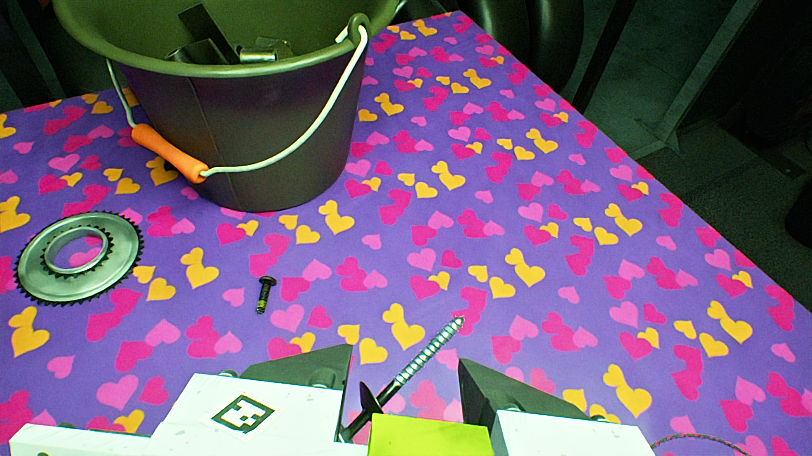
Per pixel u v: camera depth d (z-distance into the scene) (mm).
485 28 1351
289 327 513
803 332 560
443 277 567
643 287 581
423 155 691
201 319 510
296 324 516
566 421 143
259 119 466
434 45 867
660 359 525
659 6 2863
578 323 544
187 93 435
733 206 1885
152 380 468
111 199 598
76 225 564
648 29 2685
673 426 481
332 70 466
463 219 624
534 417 143
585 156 717
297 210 611
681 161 2024
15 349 475
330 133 541
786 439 482
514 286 567
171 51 601
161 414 449
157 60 388
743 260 619
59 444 123
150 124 685
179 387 466
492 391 166
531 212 640
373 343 509
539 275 580
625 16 1429
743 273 606
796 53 1642
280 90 445
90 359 475
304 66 407
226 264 554
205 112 453
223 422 124
